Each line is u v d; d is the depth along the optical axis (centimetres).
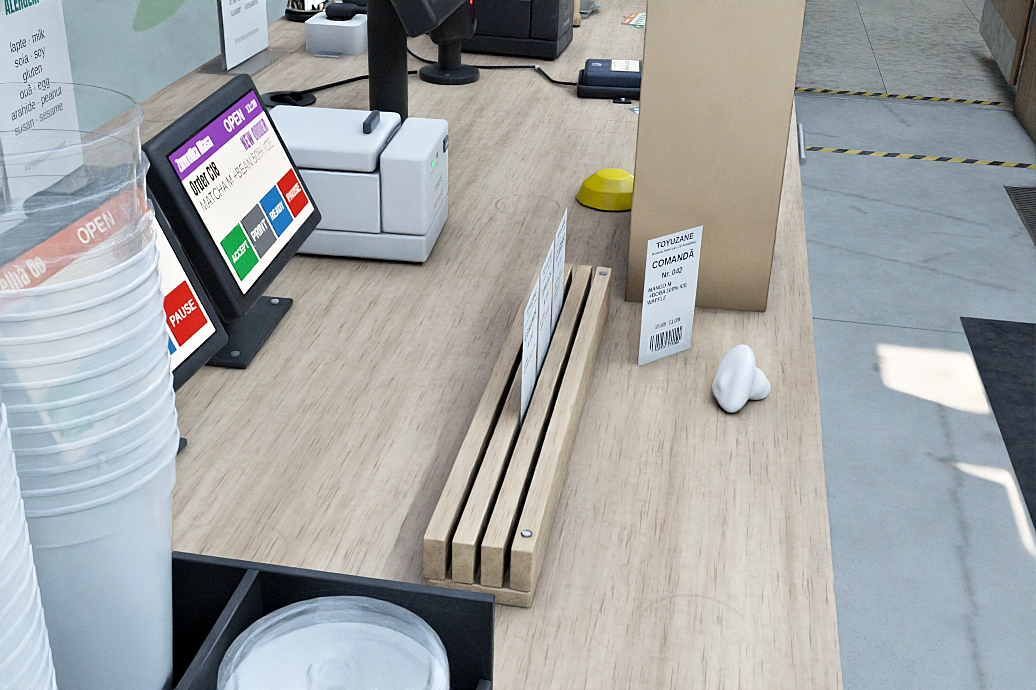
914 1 684.0
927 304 323.4
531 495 72.0
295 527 75.3
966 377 287.5
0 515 37.8
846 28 617.7
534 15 177.0
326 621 58.6
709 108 97.5
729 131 98.1
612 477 81.3
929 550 226.4
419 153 107.2
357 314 102.2
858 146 443.9
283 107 117.0
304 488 79.1
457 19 162.5
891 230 370.4
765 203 100.4
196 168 86.3
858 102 496.2
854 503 239.4
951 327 311.4
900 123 471.4
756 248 102.3
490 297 105.9
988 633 206.0
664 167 100.1
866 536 229.8
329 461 82.1
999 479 248.6
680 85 97.0
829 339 303.3
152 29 278.8
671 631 67.7
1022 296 329.7
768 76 95.8
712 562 73.4
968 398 278.4
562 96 163.0
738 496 79.7
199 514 76.3
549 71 174.4
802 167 421.0
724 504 78.8
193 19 276.1
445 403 89.4
